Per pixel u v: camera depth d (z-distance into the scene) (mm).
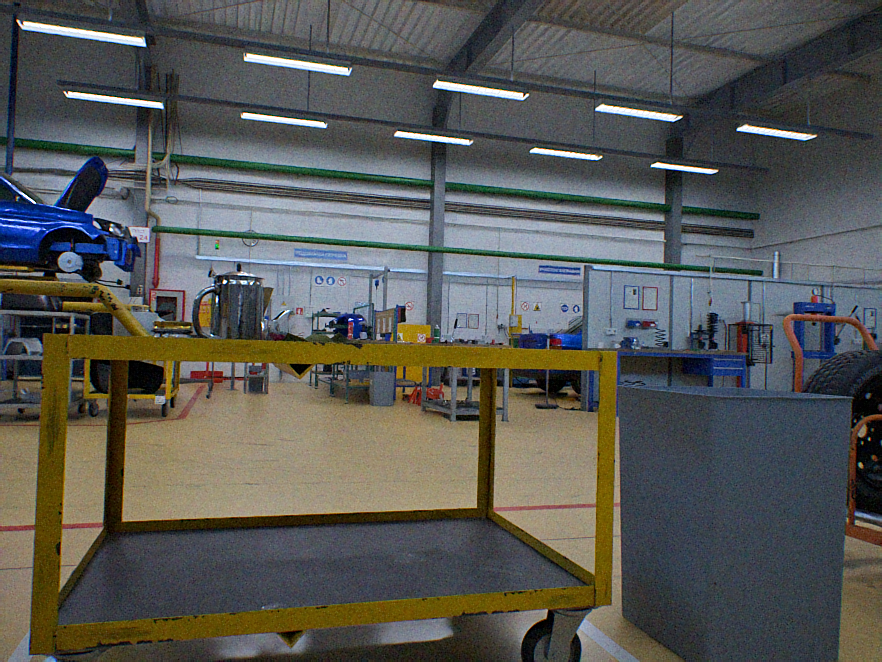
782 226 16792
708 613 1681
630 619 2000
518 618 2009
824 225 15597
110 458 2035
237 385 12956
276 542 1972
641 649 1822
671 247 16724
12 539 2646
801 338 9973
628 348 8837
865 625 2034
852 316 10782
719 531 1678
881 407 9957
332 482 3946
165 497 3439
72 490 3536
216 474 4083
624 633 1924
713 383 10030
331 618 1424
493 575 1738
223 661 1682
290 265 14402
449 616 1496
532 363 1563
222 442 5414
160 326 1364
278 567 1751
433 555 1892
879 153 14328
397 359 1474
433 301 14951
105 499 1993
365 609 1444
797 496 1743
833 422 1774
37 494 1272
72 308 1987
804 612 1752
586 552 2700
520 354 1555
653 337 9761
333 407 8847
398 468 4472
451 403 7567
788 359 10418
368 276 14885
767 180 17322
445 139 13904
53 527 1279
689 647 1744
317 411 8237
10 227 8700
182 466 4314
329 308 13357
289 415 7666
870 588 2370
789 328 2802
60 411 1286
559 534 2957
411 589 1619
